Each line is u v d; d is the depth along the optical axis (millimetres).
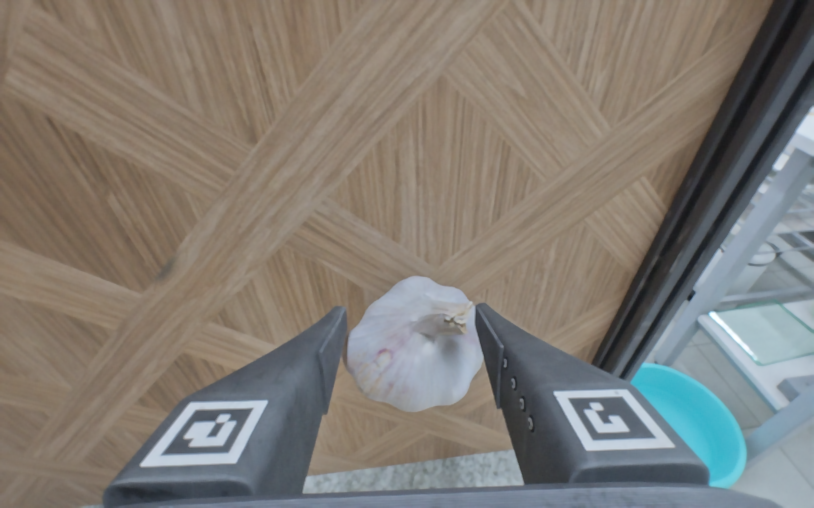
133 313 192
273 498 55
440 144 153
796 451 1142
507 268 204
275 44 123
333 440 307
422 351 144
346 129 144
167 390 237
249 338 215
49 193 146
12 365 205
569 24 130
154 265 174
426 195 168
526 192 173
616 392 83
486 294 215
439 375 145
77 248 163
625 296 230
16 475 281
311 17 120
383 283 200
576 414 77
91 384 224
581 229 192
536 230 189
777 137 148
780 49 136
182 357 218
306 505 53
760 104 140
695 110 157
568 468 68
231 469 65
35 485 295
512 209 179
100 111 130
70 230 157
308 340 115
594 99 149
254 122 138
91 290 179
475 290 212
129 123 133
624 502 54
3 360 202
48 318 187
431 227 180
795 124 144
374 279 197
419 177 161
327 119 141
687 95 152
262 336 215
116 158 141
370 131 146
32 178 142
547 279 213
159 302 189
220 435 72
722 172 158
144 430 263
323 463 333
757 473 1097
